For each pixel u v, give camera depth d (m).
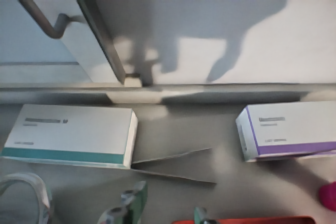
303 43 0.296
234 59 0.333
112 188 0.373
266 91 0.395
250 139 0.354
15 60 0.318
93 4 0.228
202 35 0.283
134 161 0.396
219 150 0.401
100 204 0.361
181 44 0.301
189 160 0.393
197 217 0.175
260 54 0.320
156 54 0.324
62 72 0.334
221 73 0.372
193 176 0.379
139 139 0.417
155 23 0.264
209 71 0.367
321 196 0.349
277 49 0.309
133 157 0.399
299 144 0.322
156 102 0.448
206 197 0.361
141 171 0.367
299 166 0.382
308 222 0.327
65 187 0.376
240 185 0.369
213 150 0.401
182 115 0.440
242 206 0.352
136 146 0.410
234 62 0.341
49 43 0.280
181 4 0.237
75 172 0.389
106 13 0.251
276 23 0.262
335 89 0.392
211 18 0.256
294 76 0.379
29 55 0.306
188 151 0.402
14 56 0.309
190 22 0.262
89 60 0.302
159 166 0.389
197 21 0.261
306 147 0.320
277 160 0.388
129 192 0.160
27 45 0.285
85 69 0.325
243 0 0.231
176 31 0.277
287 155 0.338
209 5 0.238
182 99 0.432
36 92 0.411
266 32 0.277
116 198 0.365
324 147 0.319
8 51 0.298
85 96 0.424
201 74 0.376
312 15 0.250
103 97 0.428
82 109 0.376
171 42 0.297
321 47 0.303
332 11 0.244
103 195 0.368
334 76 0.377
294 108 0.353
